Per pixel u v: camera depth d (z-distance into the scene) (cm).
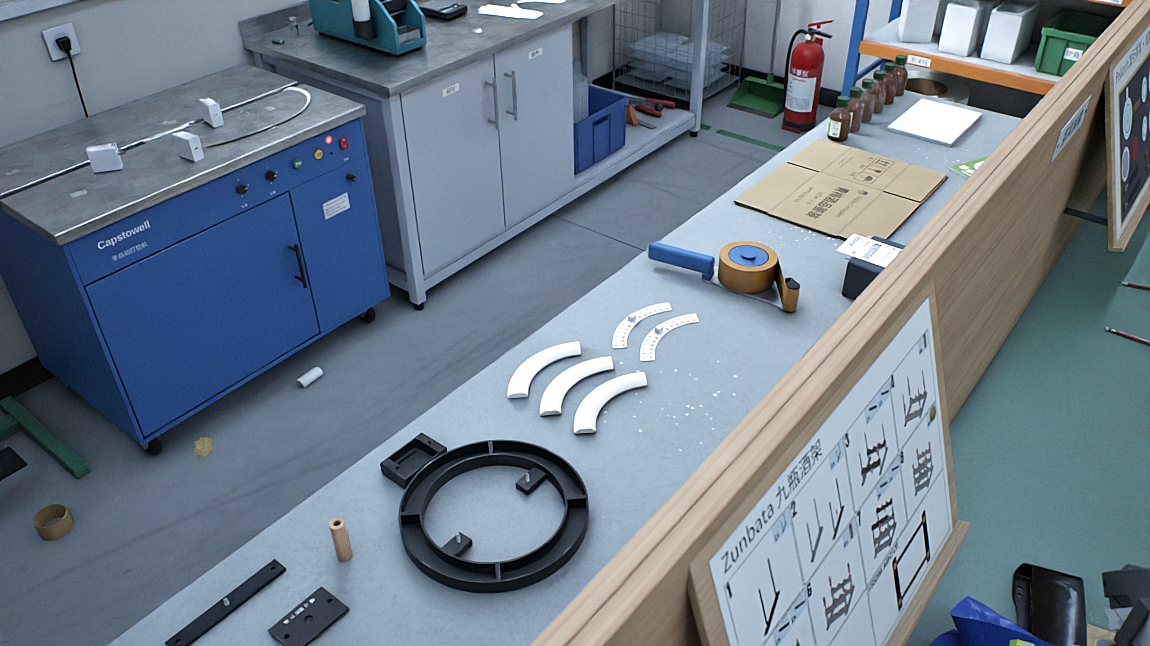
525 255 332.1
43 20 240.0
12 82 239.4
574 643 55.3
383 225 299.7
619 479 130.9
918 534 95.1
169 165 224.8
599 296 168.7
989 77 343.8
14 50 236.9
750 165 389.3
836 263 177.0
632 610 57.3
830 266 176.2
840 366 76.8
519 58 297.3
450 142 285.8
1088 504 125.7
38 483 241.2
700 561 63.8
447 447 136.7
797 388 74.6
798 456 73.2
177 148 227.2
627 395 145.9
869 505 84.8
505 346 288.0
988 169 106.2
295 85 269.2
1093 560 117.8
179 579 215.3
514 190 320.6
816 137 224.0
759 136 413.0
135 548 223.0
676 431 138.9
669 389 147.0
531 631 110.4
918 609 94.1
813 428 74.9
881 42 367.7
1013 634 97.9
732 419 141.0
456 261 310.3
